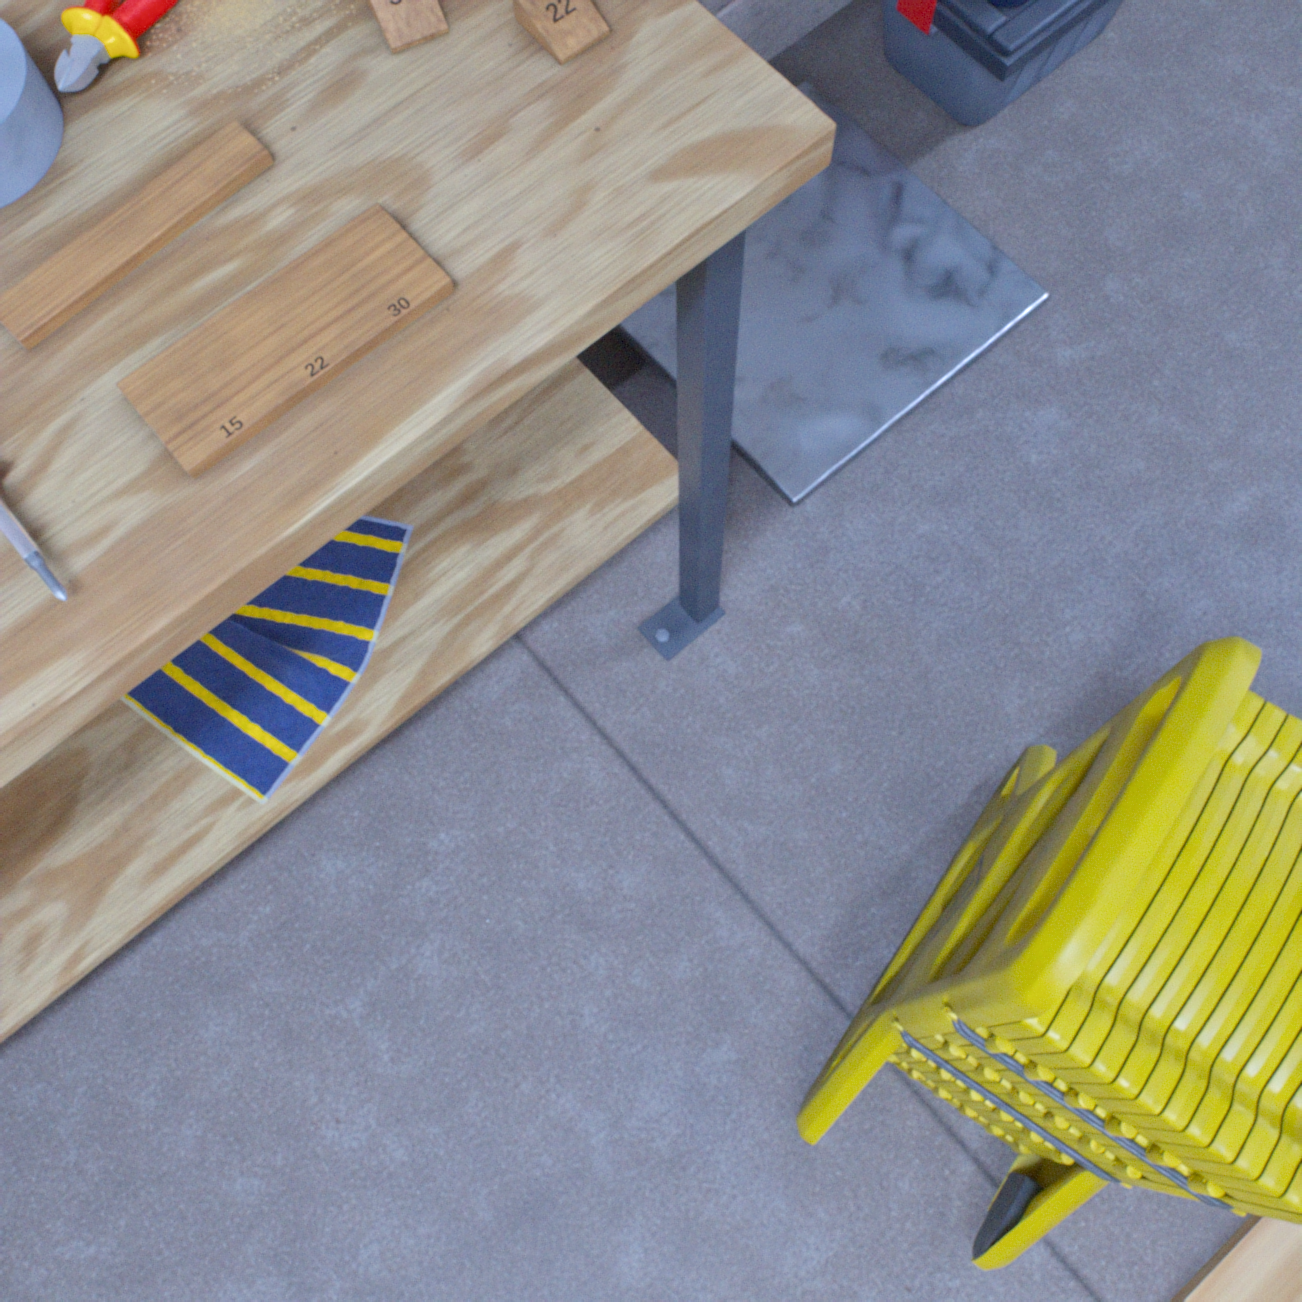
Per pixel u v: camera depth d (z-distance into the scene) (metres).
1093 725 1.585
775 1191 1.423
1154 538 1.663
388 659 1.320
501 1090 1.465
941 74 1.824
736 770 1.579
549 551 1.354
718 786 1.573
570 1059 1.474
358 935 1.526
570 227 0.771
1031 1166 1.418
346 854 1.558
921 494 1.692
